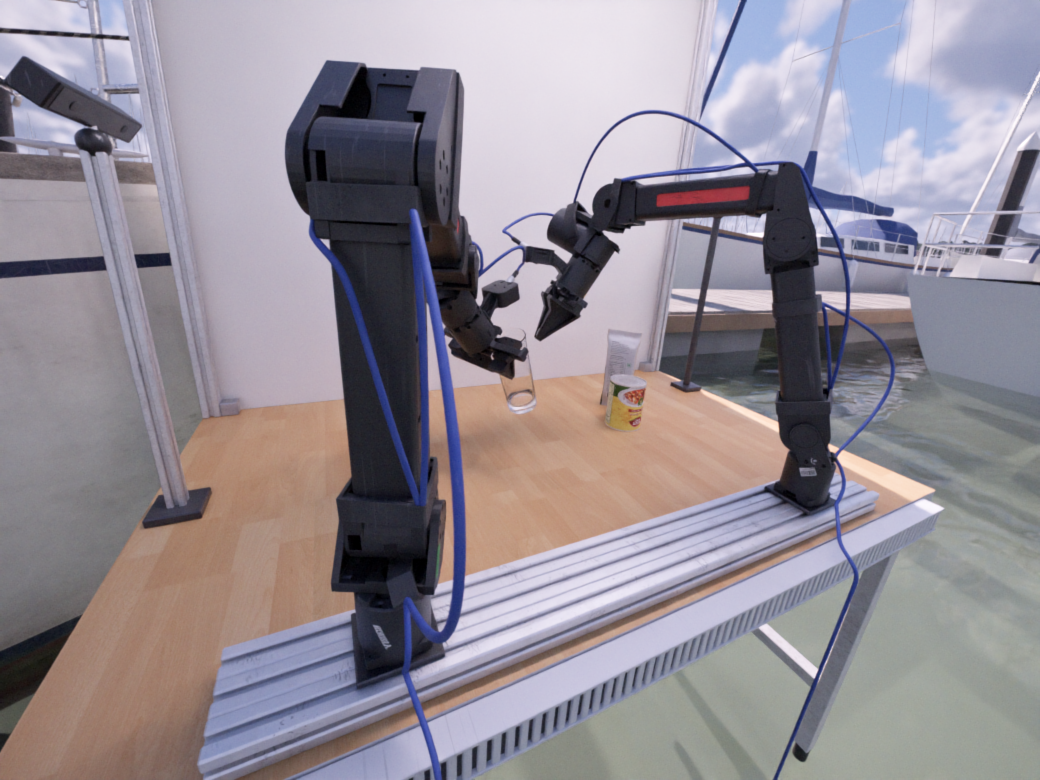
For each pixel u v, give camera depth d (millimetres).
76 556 902
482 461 710
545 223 1013
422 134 234
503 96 881
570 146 980
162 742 297
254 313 805
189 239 711
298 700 305
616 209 623
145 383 479
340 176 231
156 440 497
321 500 580
